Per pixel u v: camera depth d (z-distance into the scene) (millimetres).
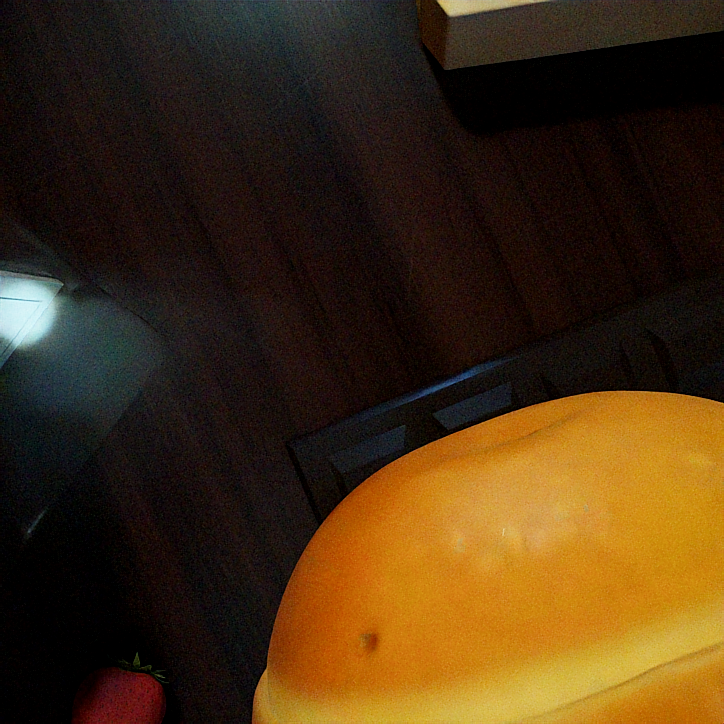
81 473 293
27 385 293
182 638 293
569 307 287
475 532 74
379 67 288
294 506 291
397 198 288
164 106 290
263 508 291
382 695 71
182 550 292
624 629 69
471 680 69
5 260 293
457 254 288
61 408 293
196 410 292
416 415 285
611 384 280
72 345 293
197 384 291
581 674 68
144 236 291
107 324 292
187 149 290
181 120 290
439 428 284
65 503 293
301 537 291
